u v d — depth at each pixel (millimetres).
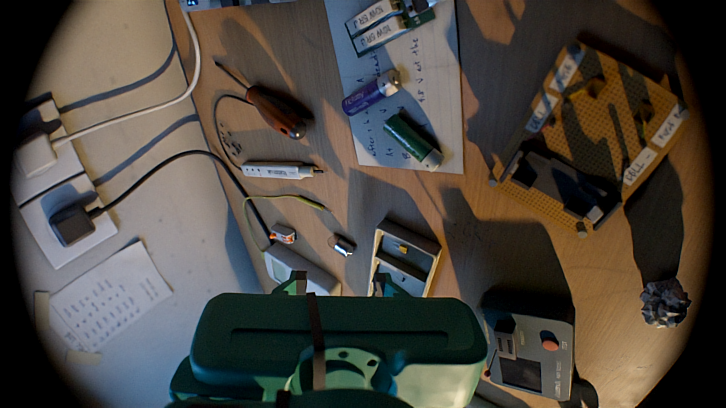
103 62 299
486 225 235
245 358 173
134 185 343
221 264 506
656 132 137
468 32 175
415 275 292
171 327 449
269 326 200
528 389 269
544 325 222
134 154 355
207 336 185
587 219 180
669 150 143
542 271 226
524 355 249
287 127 268
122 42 310
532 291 240
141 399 422
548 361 237
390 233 277
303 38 243
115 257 359
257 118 327
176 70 371
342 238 346
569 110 158
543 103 164
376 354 178
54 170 277
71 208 288
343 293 410
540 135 173
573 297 221
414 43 195
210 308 210
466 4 168
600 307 211
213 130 390
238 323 200
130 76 328
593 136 157
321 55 241
